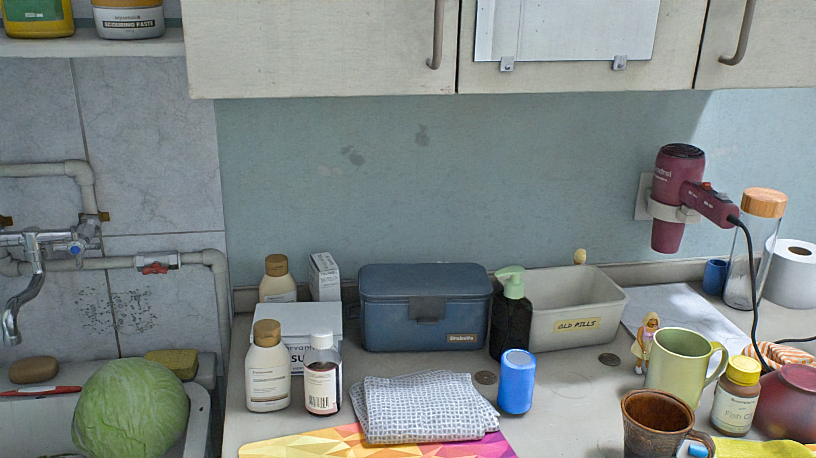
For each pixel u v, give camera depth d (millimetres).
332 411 1029
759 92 1321
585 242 1387
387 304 1149
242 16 752
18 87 1086
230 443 983
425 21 787
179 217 1214
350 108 1198
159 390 1096
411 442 980
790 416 990
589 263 1409
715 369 1159
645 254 1423
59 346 1272
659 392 947
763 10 852
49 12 966
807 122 1365
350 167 1241
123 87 1113
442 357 1185
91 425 1058
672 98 1295
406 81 811
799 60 887
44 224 1178
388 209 1286
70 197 1168
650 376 1062
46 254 1119
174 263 1211
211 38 755
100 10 965
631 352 1212
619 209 1371
